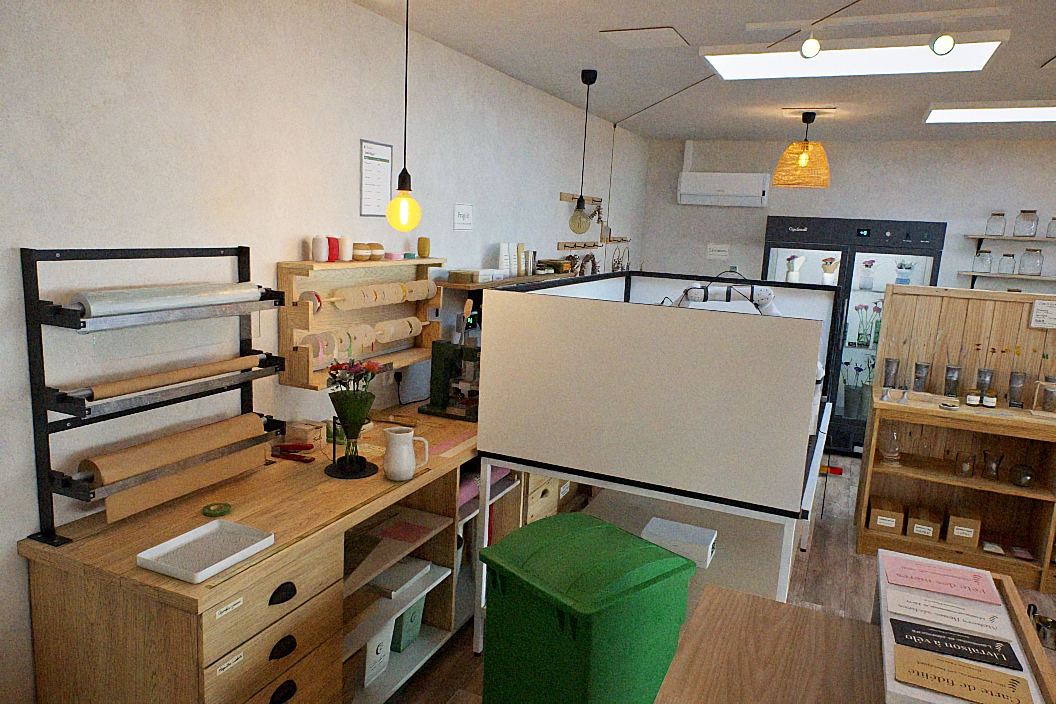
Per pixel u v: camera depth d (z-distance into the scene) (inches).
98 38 80.81
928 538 167.10
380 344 134.62
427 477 105.56
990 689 49.49
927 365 171.08
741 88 171.36
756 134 250.53
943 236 223.04
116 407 79.74
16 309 76.28
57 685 81.17
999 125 209.13
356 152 122.75
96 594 76.30
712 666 59.29
